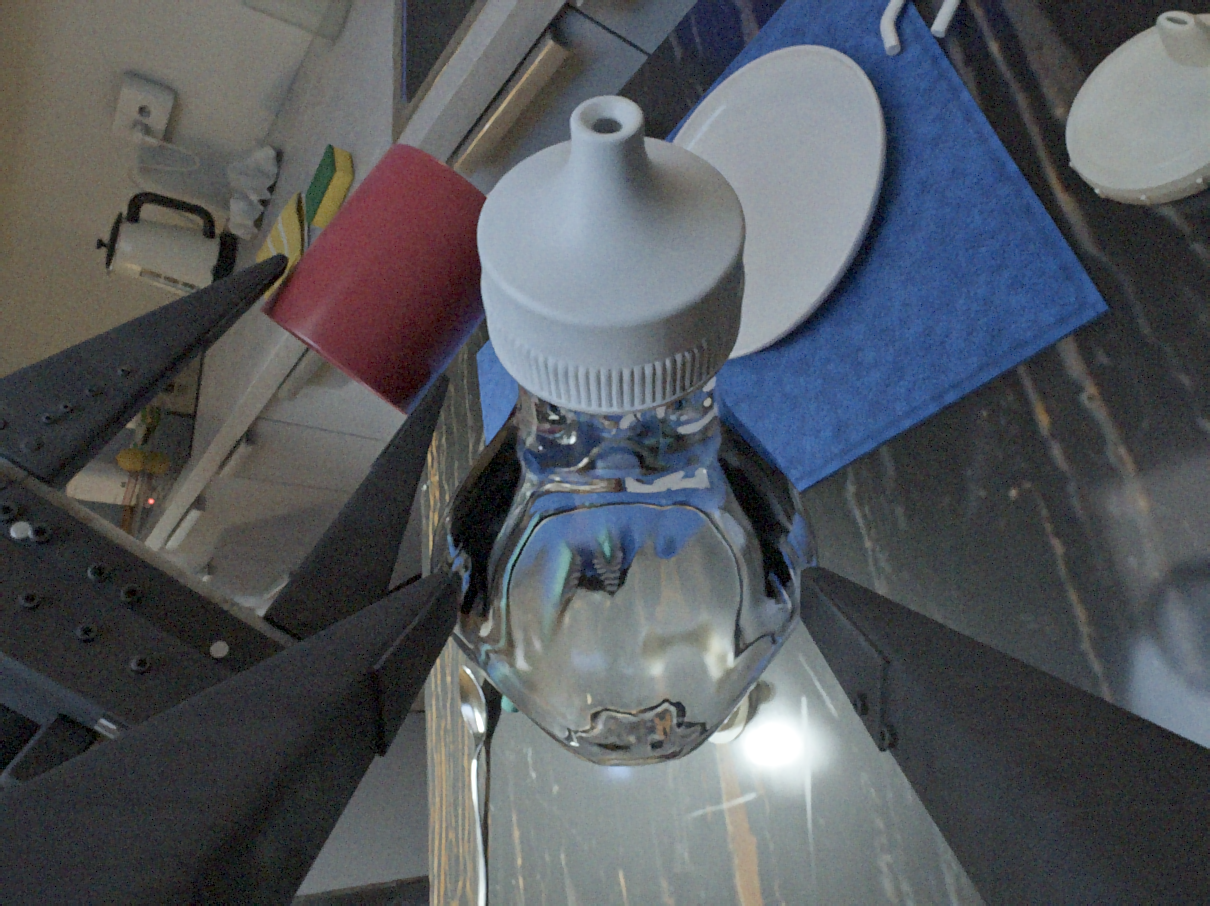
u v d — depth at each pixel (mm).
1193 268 312
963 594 363
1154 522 308
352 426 1520
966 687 101
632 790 514
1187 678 290
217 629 264
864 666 121
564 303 89
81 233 1823
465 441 796
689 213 93
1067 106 365
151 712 197
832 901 388
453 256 338
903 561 390
